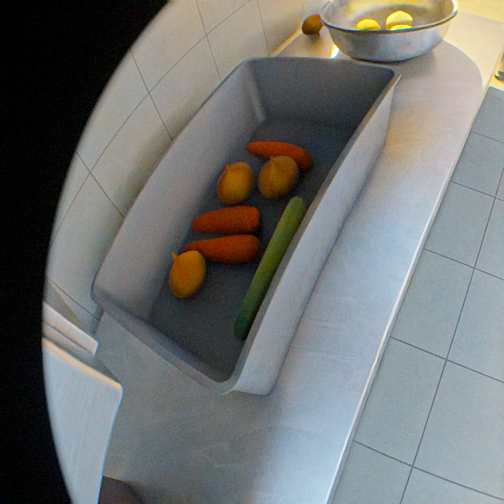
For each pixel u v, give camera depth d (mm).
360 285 539
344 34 629
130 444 422
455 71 746
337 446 461
